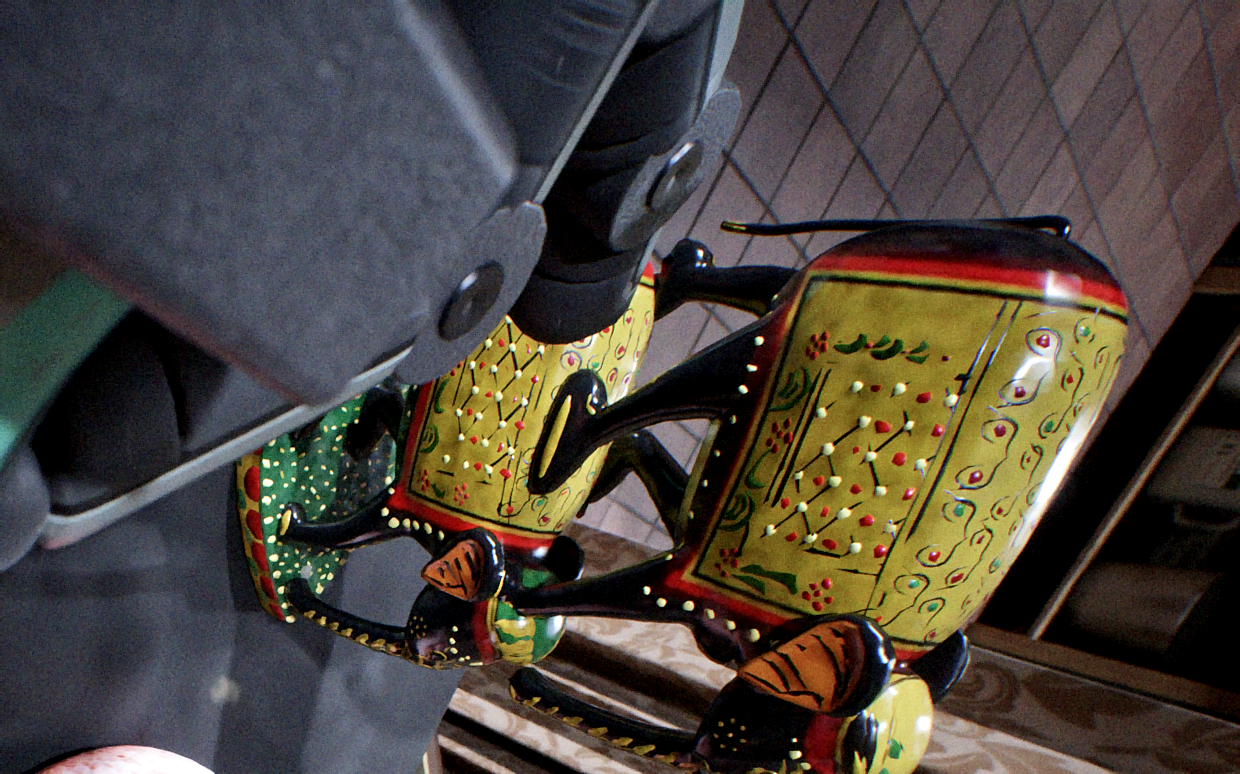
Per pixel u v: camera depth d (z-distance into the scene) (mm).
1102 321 173
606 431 220
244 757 327
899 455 181
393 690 357
